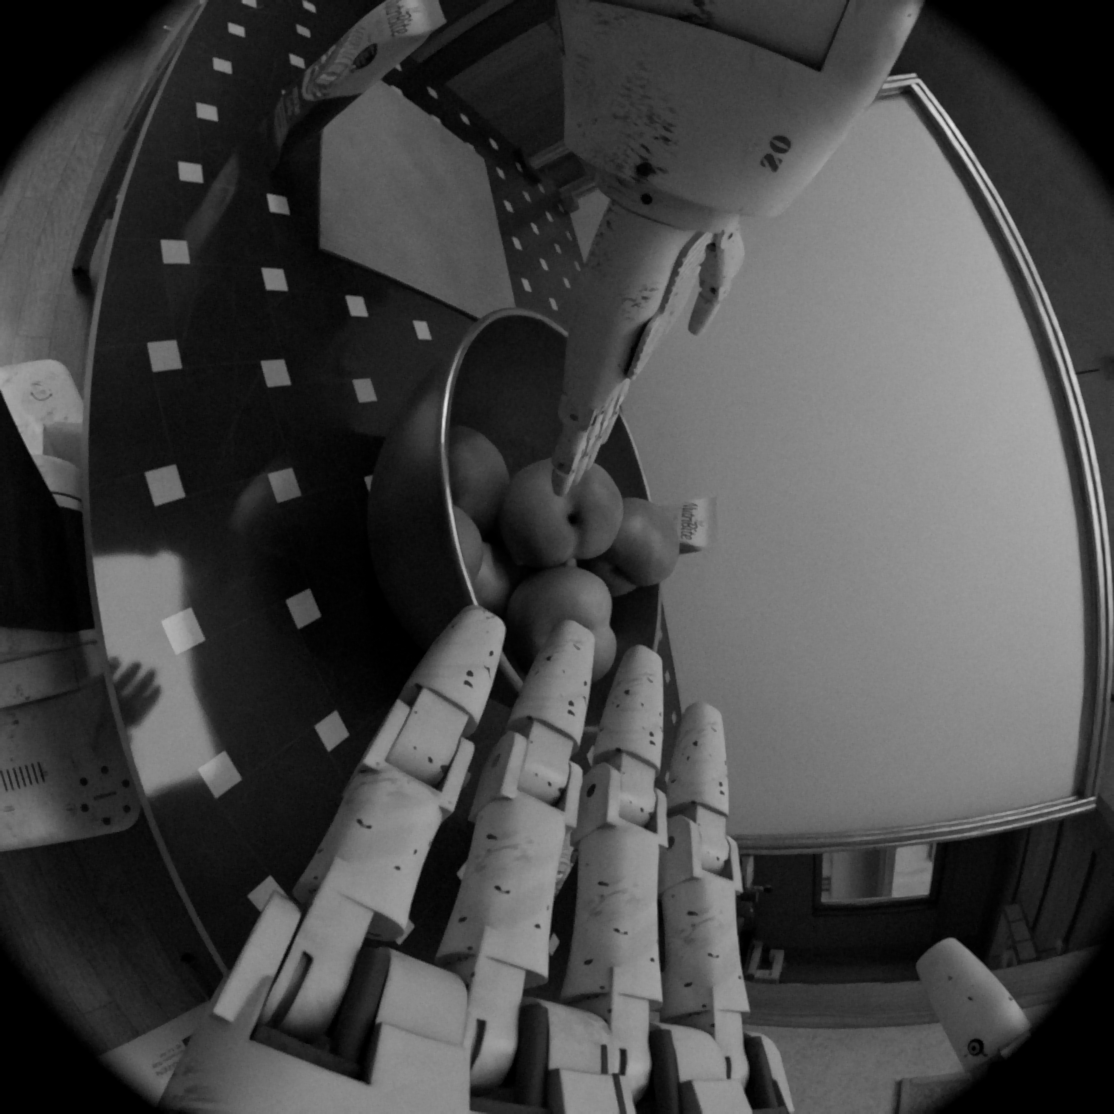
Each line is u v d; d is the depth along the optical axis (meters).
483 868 0.057
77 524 0.298
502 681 0.238
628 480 0.461
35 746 0.281
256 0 0.223
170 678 0.197
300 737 0.257
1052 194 0.805
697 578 0.836
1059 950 1.024
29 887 0.358
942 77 0.993
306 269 0.306
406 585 0.248
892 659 0.672
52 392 0.336
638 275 0.142
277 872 0.217
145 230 0.191
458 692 0.075
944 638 0.624
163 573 0.204
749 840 0.792
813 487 0.721
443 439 0.211
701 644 0.842
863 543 0.687
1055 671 0.515
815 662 0.740
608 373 0.177
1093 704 0.463
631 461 0.454
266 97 0.260
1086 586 0.480
